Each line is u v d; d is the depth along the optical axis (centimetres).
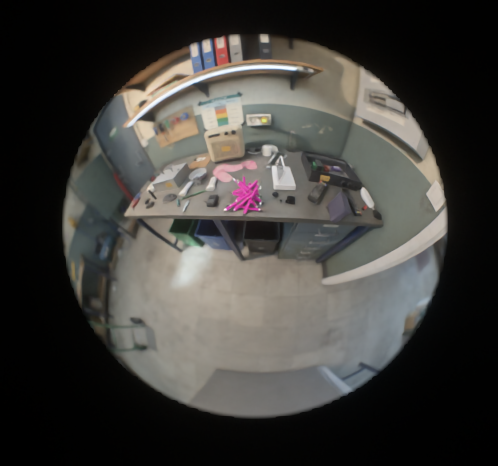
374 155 33.4
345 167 54.7
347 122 42.1
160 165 86.6
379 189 36.2
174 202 49.5
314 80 23.8
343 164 53.8
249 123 56.8
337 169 54.0
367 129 30.0
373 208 40.3
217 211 43.6
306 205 42.6
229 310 90.3
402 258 20.1
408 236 18.1
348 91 20.4
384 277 80.5
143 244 133.0
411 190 14.7
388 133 16.5
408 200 17.5
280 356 60.0
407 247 17.7
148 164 85.2
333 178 45.4
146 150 66.8
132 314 69.1
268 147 61.7
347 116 38.0
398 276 71.4
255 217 41.7
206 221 114.7
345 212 31.0
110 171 66.3
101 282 61.1
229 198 47.0
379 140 25.0
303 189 47.6
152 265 114.7
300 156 66.2
